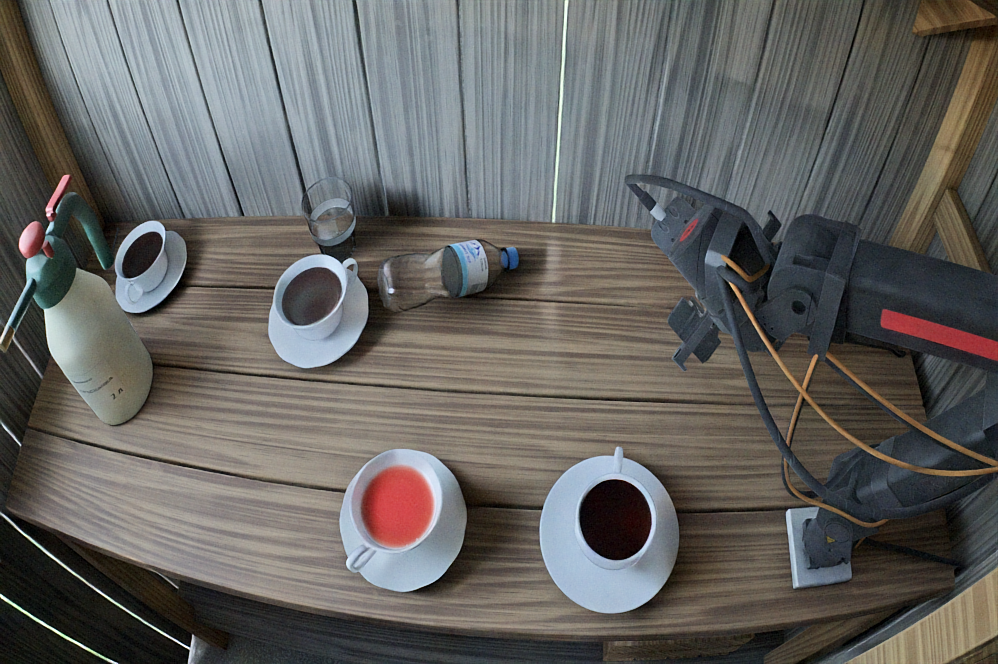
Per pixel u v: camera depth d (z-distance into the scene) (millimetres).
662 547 647
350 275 843
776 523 667
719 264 455
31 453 700
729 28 652
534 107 771
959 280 342
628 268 869
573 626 617
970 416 388
